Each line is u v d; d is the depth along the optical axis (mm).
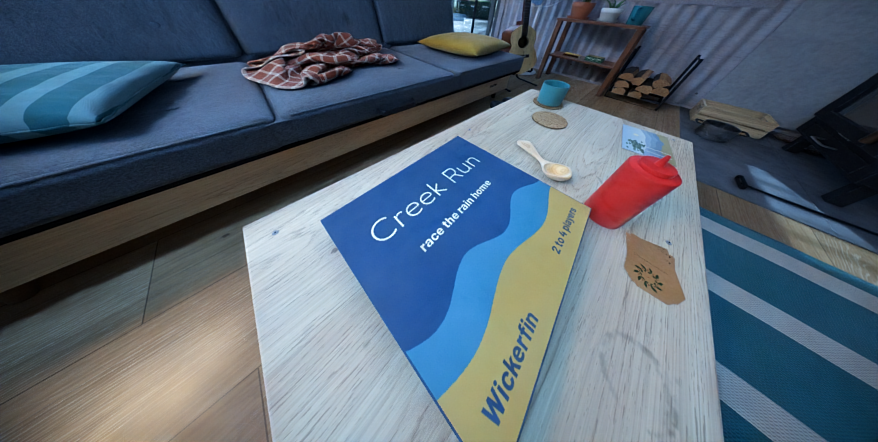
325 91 631
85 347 372
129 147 375
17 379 339
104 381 343
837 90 1106
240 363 369
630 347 204
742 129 1237
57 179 324
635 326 218
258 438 309
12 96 343
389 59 888
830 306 505
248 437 309
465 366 162
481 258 231
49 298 424
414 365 160
